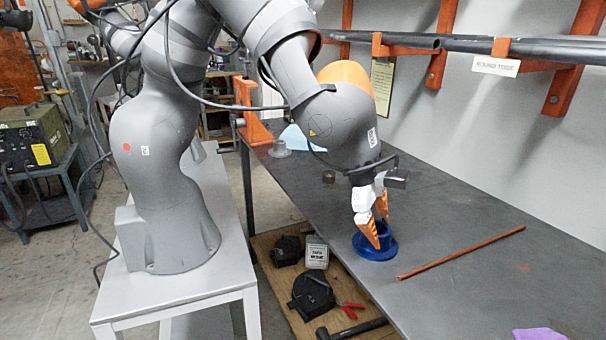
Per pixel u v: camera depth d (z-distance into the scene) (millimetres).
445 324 512
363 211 596
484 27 850
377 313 1320
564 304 549
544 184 782
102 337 700
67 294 1676
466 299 558
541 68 611
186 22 582
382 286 585
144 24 4568
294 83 504
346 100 501
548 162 765
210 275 798
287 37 506
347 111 492
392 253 657
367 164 573
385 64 1231
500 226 760
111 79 4676
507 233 721
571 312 534
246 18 519
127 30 1187
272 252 1635
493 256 662
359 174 596
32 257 1938
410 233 733
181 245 794
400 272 618
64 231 2180
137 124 643
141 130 643
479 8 853
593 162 683
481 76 883
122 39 1203
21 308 1593
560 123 727
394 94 1225
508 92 822
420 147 1149
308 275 1371
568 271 623
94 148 3122
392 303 550
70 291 1695
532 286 587
